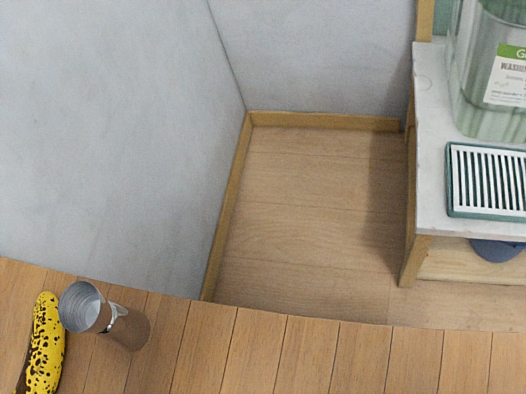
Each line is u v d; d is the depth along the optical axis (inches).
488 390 10.68
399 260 46.31
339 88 49.44
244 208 53.77
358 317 44.44
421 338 12.03
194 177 42.84
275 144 57.28
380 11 37.62
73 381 13.70
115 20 26.80
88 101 25.40
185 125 39.76
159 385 13.09
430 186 30.24
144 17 30.35
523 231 26.81
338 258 48.10
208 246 47.95
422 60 36.03
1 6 16.79
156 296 14.64
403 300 44.11
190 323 13.92
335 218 50.47
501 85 24.83
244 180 55.69
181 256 41.22
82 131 25.20
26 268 16.49
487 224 27.81
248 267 50.00
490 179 28.59
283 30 42.93
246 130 56.55
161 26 33.09
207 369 13.06
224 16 42.56
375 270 46.45
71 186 24.67
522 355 10.85
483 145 29.80
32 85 20.26
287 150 56.42
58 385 13.72
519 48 21.50
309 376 12.30
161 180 36.18
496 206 28.05
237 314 13.74
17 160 19.91
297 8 39.76
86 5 23.45
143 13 30.11
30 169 20.98
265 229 51.81
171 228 38.73
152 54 32.38
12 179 19.67
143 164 33.04
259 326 13.40
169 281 38.97
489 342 11.37
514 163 29.19
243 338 13.32
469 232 28.01
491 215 27.16
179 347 13.61
